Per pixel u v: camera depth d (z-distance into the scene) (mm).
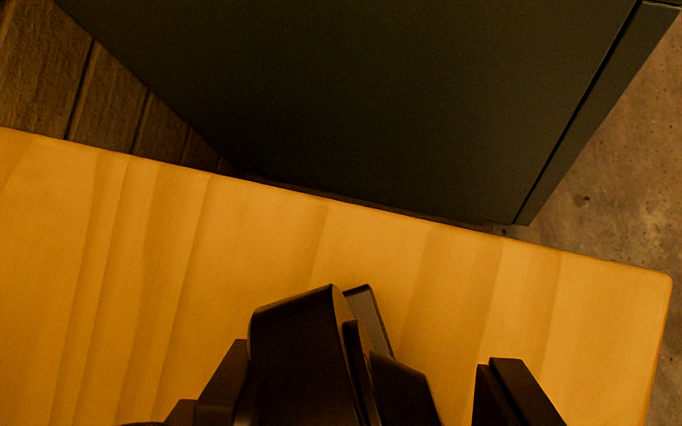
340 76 581
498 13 415
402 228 217
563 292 211
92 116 665
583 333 209
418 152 750
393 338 213
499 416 123
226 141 913
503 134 627
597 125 559
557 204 1089
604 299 210
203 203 223
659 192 1079
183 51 611
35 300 224
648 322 208
